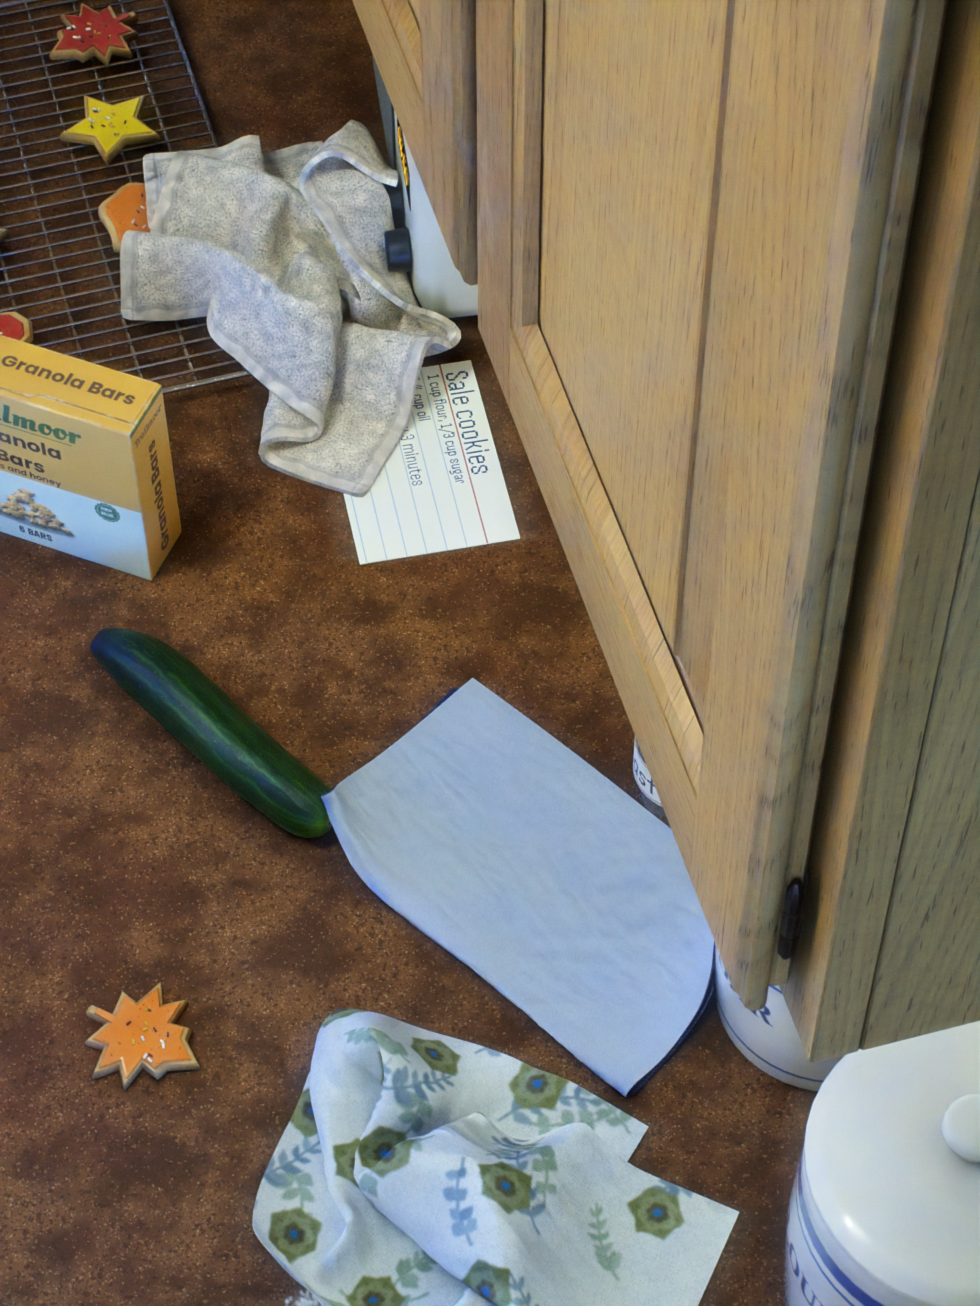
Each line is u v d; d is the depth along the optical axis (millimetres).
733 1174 1481
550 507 1128
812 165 710
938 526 770
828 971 953
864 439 764
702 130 803
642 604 1033
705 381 870
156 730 1655
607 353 977
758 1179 1479
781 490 801
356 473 1768
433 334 1829
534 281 1099
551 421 1096
